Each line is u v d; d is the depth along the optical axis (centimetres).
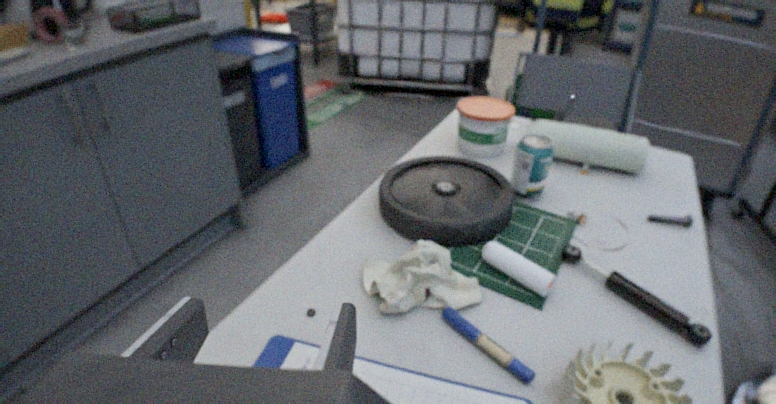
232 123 191.9
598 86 148.9
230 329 53.5
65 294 121.2
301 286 60.3
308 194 215.3
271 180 224.8
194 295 155.8
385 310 55.6
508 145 99.9
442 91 350.1
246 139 202.9
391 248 67.6
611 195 82.2
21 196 103.3
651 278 62.5
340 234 70.4
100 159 121.7
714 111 175.4
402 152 256.4
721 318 148.3
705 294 59.5
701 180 191.2
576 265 65.0
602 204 79.5
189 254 172.4
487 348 50.5
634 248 68.5
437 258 58.3
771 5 146.4
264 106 207.5
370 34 315.5
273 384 11.3
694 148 186.5
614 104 148.8
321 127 285.0
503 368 49.6
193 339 17.4
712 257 178.0
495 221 67.4
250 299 58.0
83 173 117.9
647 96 186.8
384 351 51.4
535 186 77.2
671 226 73.8
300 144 247.0
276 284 60.5
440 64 319.8
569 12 240.0
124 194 132.1
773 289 160.2
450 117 113.5
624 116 195.5
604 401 42.9
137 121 129.5
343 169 237.6
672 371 48.6
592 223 74.3
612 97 148.3
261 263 171.6
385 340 52.8
